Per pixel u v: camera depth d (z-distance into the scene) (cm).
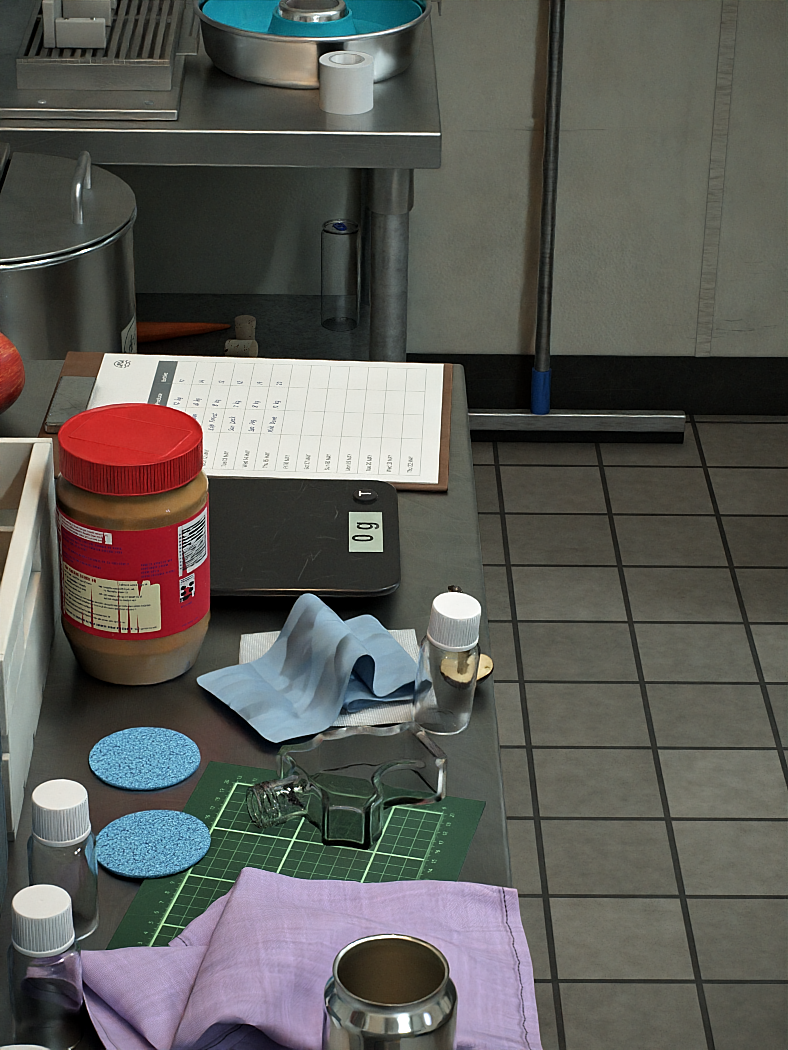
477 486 399.5
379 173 276.2
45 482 173.7
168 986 144.2
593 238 409.1
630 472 404.6
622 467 406.0
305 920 146.4
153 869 155.6
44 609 173.7
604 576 375.5
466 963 147.2
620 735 338.6
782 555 382.0
